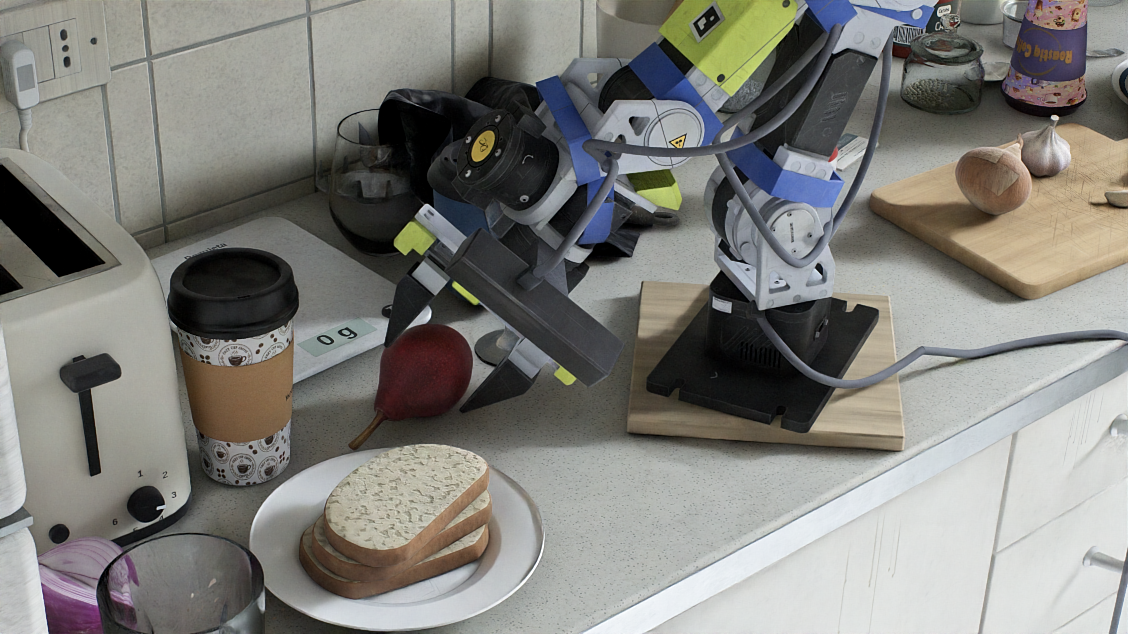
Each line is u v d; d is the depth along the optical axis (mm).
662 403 1454
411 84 1776
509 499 1347
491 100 1794
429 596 1275
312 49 1687
